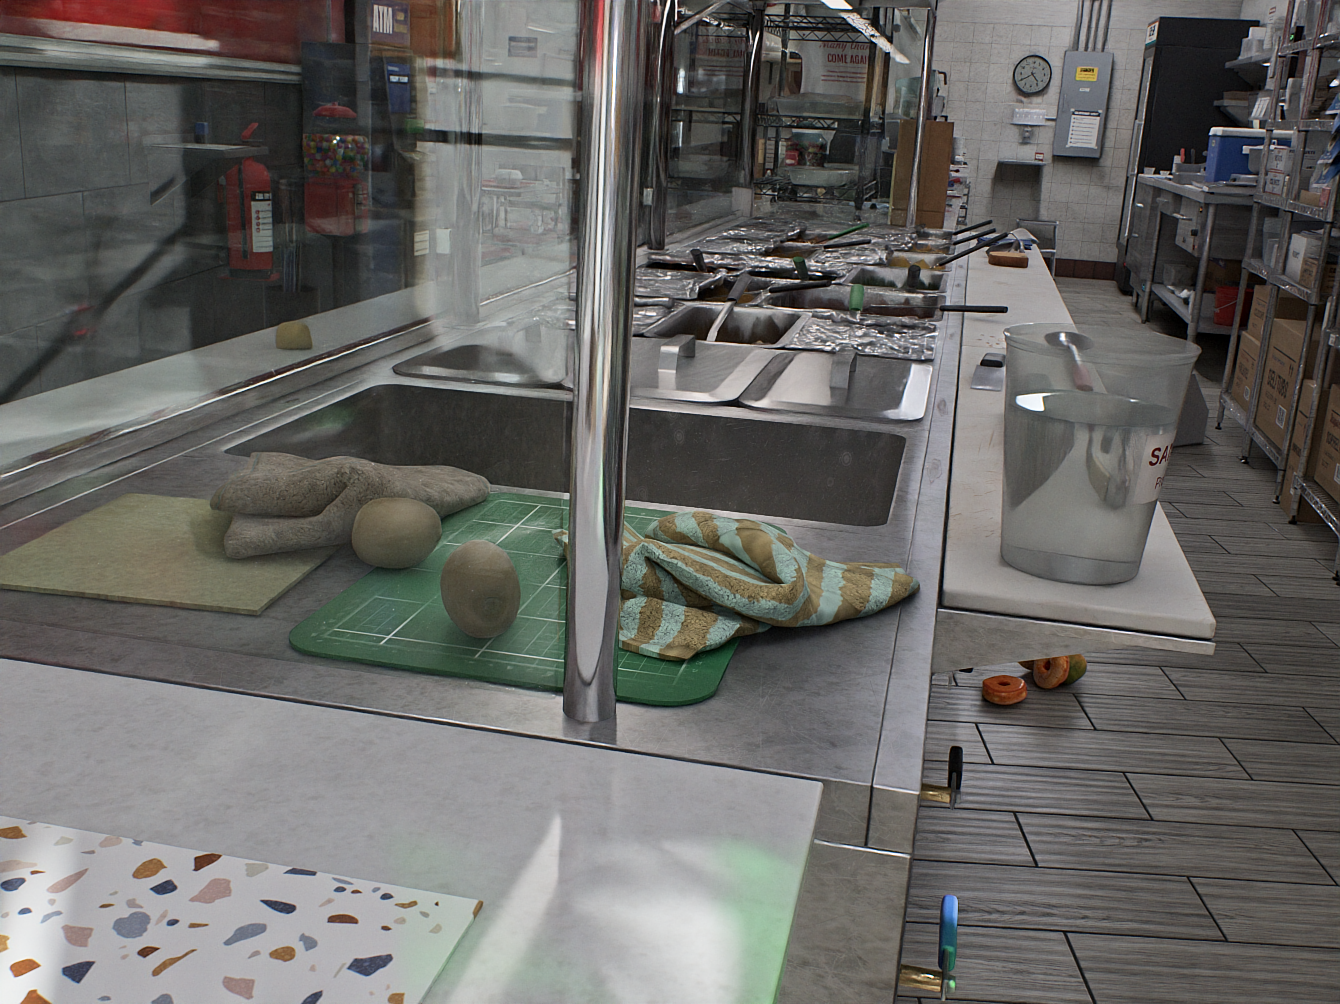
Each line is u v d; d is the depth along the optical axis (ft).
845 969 1.928
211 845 1.606
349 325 5.203
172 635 2.207
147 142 12.694
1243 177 24.134
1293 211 15.538
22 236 10.562
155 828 1.636
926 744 8.738
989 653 2.800
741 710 2.046
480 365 4.439
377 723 1.939
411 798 1.738
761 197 14.386
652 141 8.224
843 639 2.346
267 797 1.721
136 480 3.046
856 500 4.014
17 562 2.464
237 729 1.898
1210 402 20.528
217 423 3.596
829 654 2.278
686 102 37.757
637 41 1.721
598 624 1.935
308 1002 1.330
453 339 5.026
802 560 2.503
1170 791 8.292
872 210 13.362
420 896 1.515
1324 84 15.058
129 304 12.619
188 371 4.220
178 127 13.540
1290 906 7.117
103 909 1.460
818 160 16.003
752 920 1.516
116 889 1.497
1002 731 8.987
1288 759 8.809
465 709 1.999
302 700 2.005
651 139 8.223
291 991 1.344
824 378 4.540
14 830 1.602
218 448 3.350
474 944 1.446
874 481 3.987
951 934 2.897
